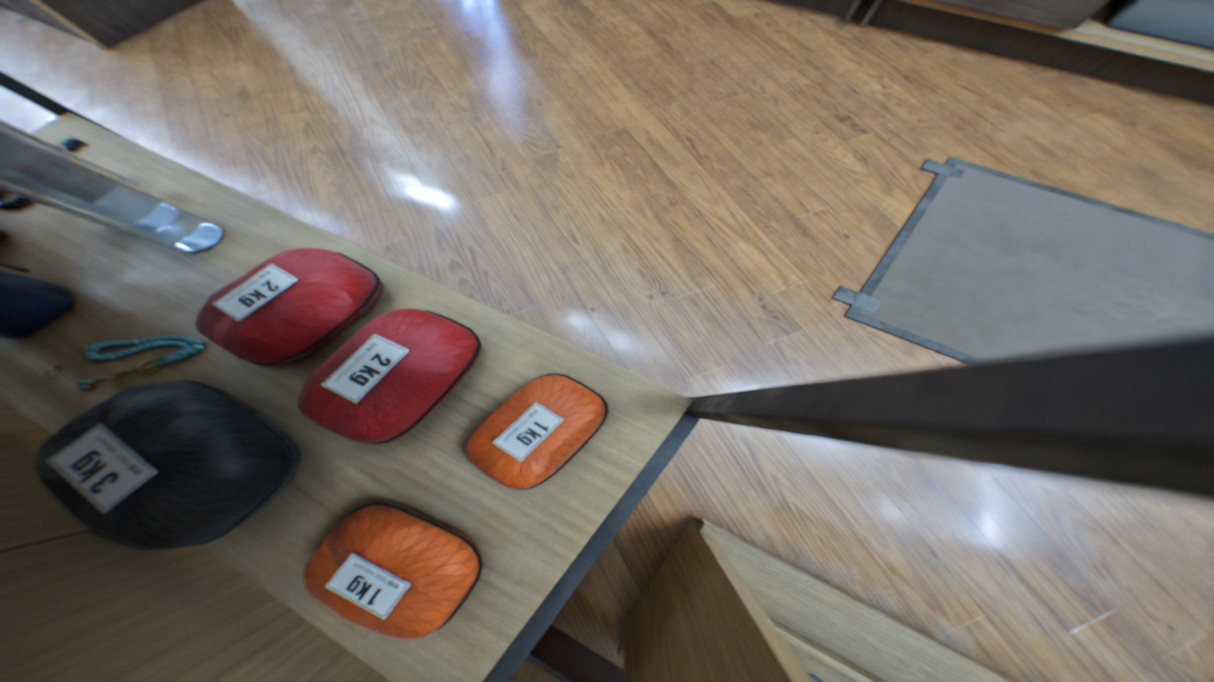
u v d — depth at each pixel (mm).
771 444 549
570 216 712
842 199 711
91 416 291
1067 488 517
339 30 947
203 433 293
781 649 246
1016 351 587
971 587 478
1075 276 633
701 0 956
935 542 497
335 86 868
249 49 927
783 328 616
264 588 313
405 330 321
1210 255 642
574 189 736
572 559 316
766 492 525
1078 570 482
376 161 777
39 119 851
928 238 669
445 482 341
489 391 372
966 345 593
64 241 454
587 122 804
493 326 398
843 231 684
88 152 510
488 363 382
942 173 722
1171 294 617
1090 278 631
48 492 335
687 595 380
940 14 833
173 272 434
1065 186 709
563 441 300
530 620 315
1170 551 487
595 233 696
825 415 115
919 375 89
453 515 331
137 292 425
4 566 266
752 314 627
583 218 709
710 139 776
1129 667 444
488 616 302
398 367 306
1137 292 620
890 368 587
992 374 71
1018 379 65
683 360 600
